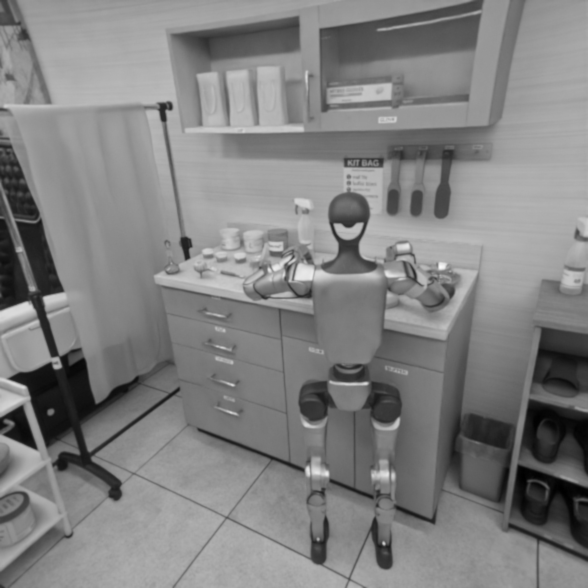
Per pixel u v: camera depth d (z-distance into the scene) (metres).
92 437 2.383
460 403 1.955
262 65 1.886
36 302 1.716
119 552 1.781
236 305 1.783
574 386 1.531
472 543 1.730
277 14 1.553
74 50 2.373
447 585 1.600
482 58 1.301
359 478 1.811
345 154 1.864
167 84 2.170
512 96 1.520
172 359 2.965
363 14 1.406
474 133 1.609
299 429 1.877
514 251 1.691
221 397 2.054
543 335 1.731
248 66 1.918
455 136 1.641
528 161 1.564
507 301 1.772
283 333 1.716
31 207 2.145
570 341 1.694
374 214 1.900
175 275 1.907
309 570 1.662
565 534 1.686
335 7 1.438
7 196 2.191
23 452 1.746
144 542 1.809
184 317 1.970
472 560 1.674
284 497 1.952
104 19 2.209
